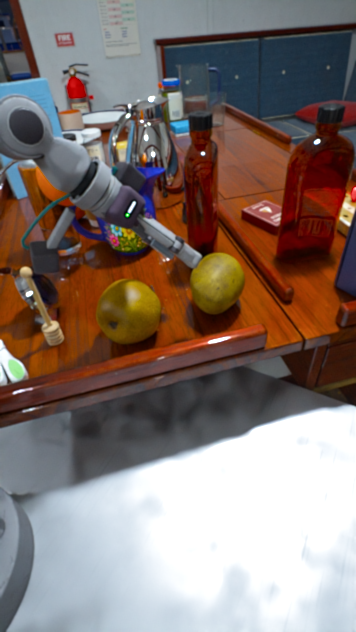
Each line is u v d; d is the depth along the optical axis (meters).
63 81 2.017
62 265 0.571
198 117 0.414
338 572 0.334
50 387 0.350
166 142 0.663
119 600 0.327
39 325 0.459
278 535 0.360
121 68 2.052
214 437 0.447
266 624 0.309
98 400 0.380
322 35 2.171
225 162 0.918
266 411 0.472
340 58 2.269
